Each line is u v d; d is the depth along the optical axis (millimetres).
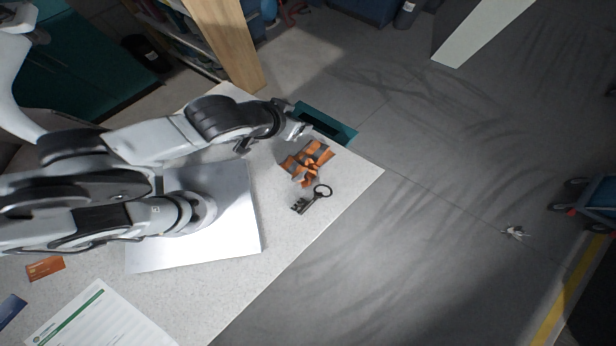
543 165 1431
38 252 179
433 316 1139
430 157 1452
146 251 403
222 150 494
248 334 1113
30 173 100
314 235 430
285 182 467
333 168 478
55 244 191
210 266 410
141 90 1571
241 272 407
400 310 1148
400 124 1540
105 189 106
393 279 1199
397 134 1513
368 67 1721
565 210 1232
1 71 190
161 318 382
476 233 1283
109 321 379
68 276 405
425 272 1211
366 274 1208
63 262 412
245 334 1113
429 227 1295
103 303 389
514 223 1303
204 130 124
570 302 1160
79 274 406
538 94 1628
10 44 198
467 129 1525
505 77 1684
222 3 918
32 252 175
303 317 1138
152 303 390
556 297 1168
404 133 1515
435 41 1816
